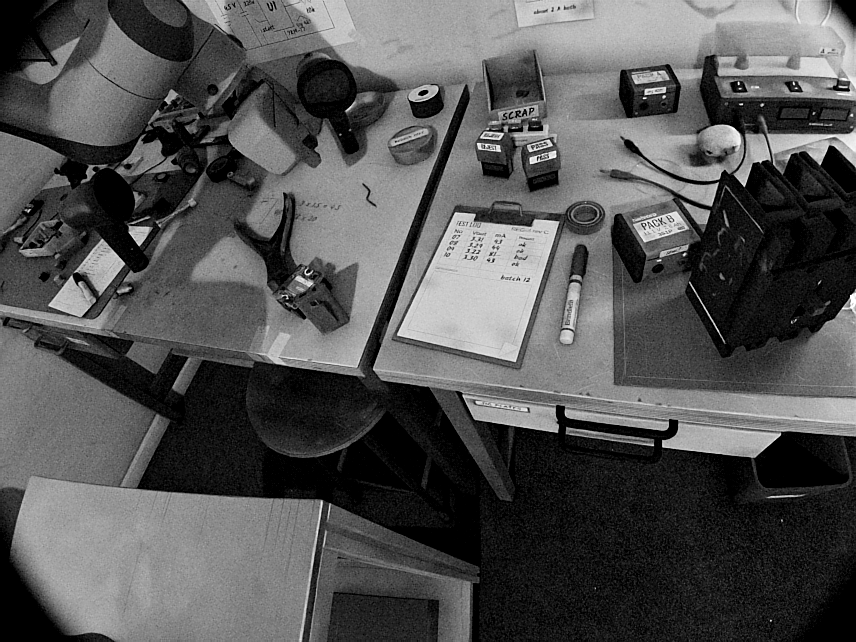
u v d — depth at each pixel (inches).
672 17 24.88
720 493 41.66
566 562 41.93
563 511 44.78
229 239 27.76
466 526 46.30
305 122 33.74
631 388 16.00
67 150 14.69
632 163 22.71
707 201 20.05
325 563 15.18
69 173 32.96
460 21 28.69
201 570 14.89
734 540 38.90
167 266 27.93
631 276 18.41
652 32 26.00
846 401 13.55
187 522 16.14
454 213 23.66
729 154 20.79
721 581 37.24
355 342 20.42
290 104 22.90
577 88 27.93
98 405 53.82
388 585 39.32
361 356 19.94
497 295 19.73
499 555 43.85
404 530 47.59
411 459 52.11
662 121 24.10
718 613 35.78
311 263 24.38
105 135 15.05
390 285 22.25
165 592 14.66
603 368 16.73
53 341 39.86
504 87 29.78
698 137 21.56
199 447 60.41
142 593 14.80
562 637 38.19
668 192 20.96
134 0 12.87
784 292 12.20
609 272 19.16
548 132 25.25
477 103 29.68
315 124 33.10
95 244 32.46
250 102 18.81
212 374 67.71
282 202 28.60
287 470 55.17
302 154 21.85
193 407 64.86
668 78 23.40
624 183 22.01
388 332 20.28
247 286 24.64
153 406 58.80
